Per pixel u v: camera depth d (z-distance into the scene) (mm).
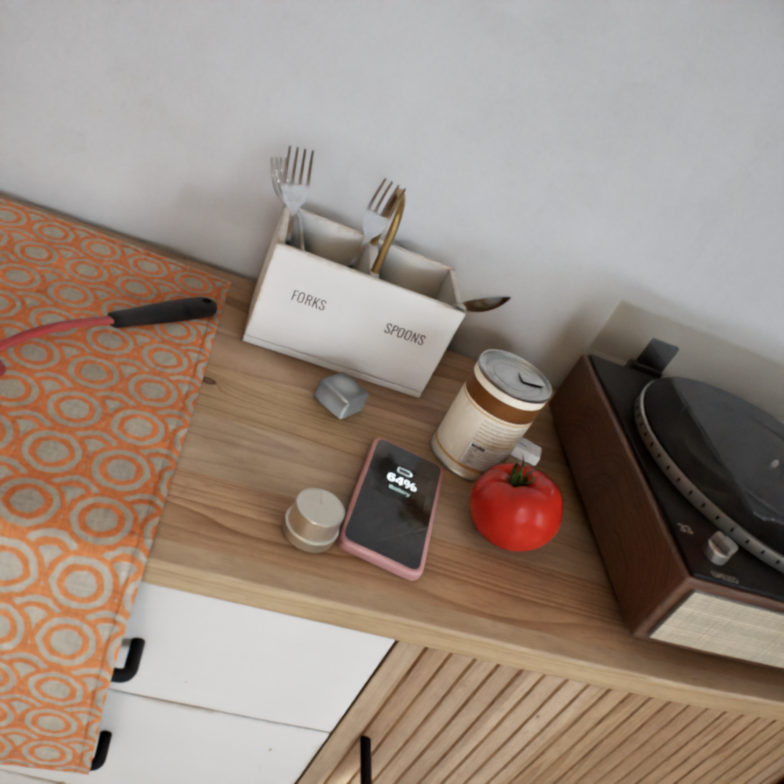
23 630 504
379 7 702
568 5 706
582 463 764
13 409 553
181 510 546
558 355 952
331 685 611
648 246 864
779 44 728
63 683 528
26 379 582
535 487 630
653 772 794
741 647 625
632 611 620
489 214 833
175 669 589
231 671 594
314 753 676
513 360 722
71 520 497
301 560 555
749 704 645
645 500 649
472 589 606
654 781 806
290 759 681
